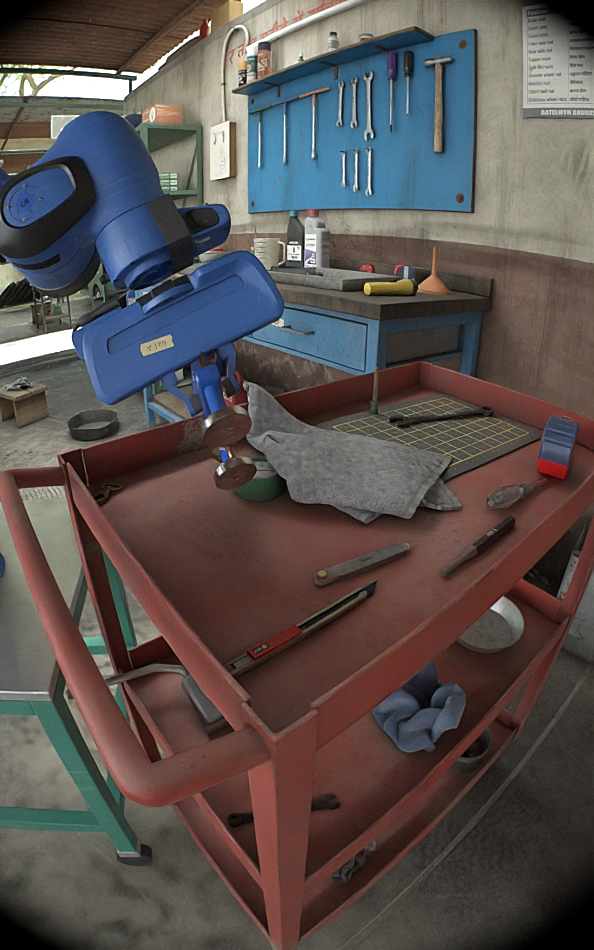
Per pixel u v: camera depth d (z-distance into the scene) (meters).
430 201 1.469
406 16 1.253
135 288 0.455
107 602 0.623
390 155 1.525
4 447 2.456
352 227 1.802
